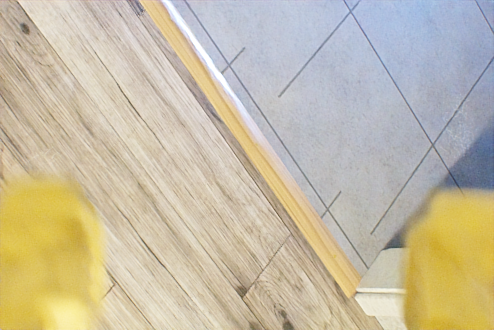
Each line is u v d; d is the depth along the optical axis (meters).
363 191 2.048
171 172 1.762
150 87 1.747
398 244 2.100
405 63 2.153
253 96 1.888
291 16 1.961
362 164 2.052
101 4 1.698
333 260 1.977
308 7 1.991
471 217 0.179
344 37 2.046
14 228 0.179
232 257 1.831
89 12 1.682
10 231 0.179
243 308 1.838
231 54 1.863
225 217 1.827
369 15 2.096
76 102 1.655
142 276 1.710
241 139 1.860
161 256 1.736
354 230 2.025
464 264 0.176
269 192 1.895
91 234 0.187
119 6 1.720
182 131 1.782
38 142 1.607
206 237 1.798
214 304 1.798
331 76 2.016
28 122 1.599
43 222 0.179
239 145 1.859
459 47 2.268
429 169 2.176
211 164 1.816
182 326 1.753
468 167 2.257
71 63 1.655
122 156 1.702
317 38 2.000
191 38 1.804
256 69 1.897
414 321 0.172
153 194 1.735
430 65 2.203
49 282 0.164
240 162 1.858
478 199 0.184
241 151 1.861
